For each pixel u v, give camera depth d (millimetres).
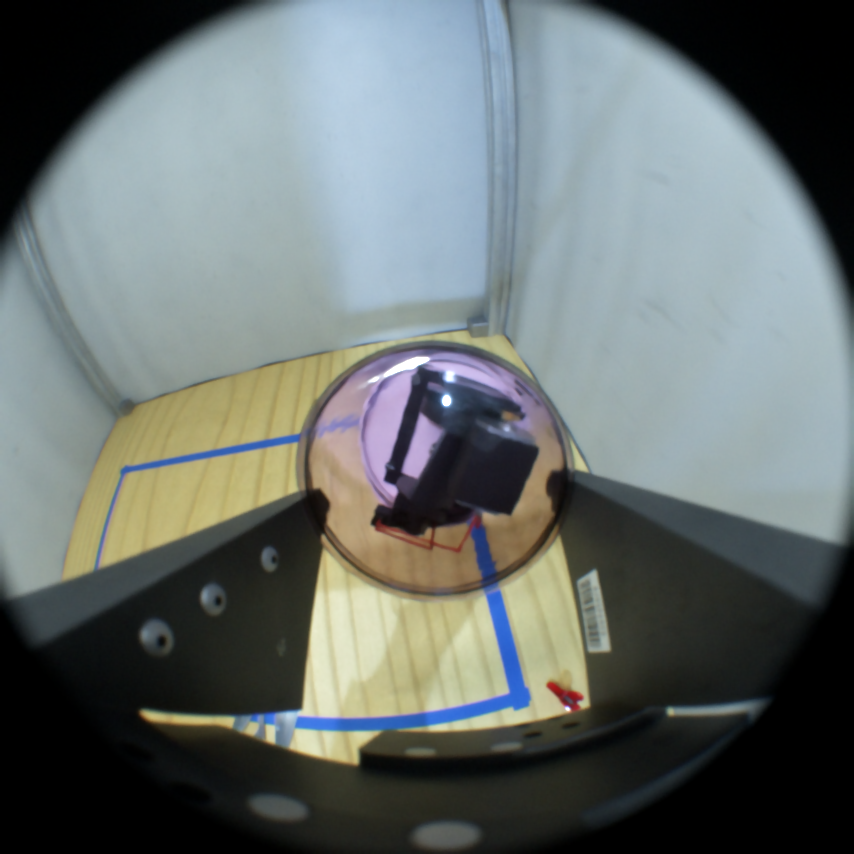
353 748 179
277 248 461
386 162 379
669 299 201
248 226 411
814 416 63
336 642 275
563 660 235
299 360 648
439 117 323
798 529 71
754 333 113
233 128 258
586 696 195
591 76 124
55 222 174
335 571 338
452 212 472
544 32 110
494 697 219
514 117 295
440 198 448
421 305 615
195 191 322
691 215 133
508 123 306
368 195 422
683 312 188
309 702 218
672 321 205
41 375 289
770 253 72
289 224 433
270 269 488
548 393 506
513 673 236
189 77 133
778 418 101
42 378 293
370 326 635
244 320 556
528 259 457
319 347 650
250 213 393
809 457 68
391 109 301
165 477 445
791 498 84
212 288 476
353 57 207
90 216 232
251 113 248
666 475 247
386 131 333
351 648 270
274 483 431
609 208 231
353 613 300
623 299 268
